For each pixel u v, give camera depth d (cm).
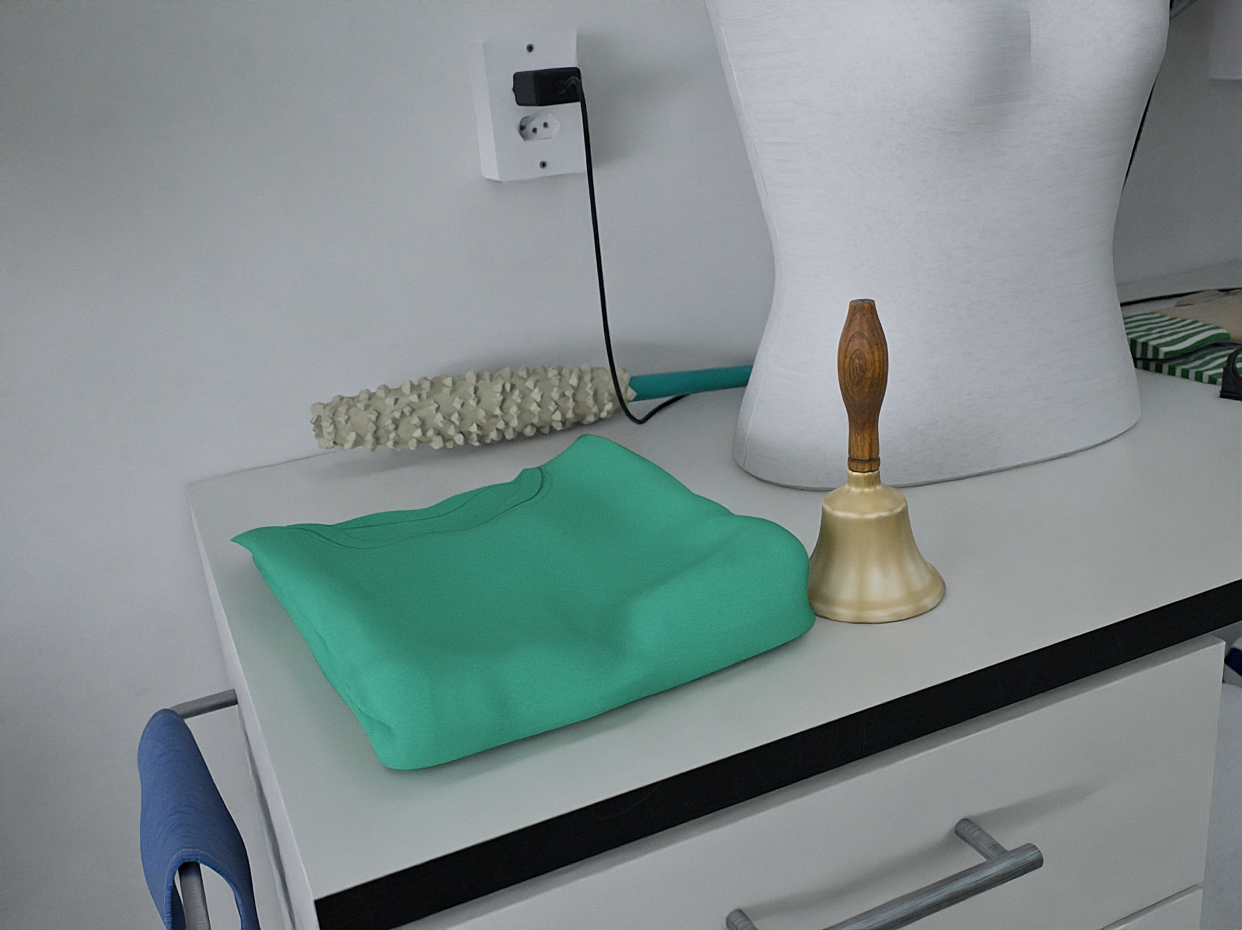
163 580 93.9
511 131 91.5
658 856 51.0
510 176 92.4
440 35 91.2
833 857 55.3
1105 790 62.2
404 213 93.8
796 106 70.8
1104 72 69.7
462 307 97.9
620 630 56.3
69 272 85.2
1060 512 72.0
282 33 86.6
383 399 89.1
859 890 56.6
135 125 84.4
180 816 70.9
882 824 56.0
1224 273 127.1
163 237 87.1
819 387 77.3
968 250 74.0
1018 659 56.6
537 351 101.7
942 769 56.7
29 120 81.6
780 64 70.2
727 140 103.6
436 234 95.3
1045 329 77.6
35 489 88.2
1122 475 76.6
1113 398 81.8
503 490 79.0
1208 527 68.1
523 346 101.0
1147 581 62.6
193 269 88.6
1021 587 63.2
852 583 61.6
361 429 88.3
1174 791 64.6
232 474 93.3
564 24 94.9
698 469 84.8
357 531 75.5
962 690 55.7
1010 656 56.7
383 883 45.6
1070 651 58.0
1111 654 59.3
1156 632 60.2
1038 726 58.7
